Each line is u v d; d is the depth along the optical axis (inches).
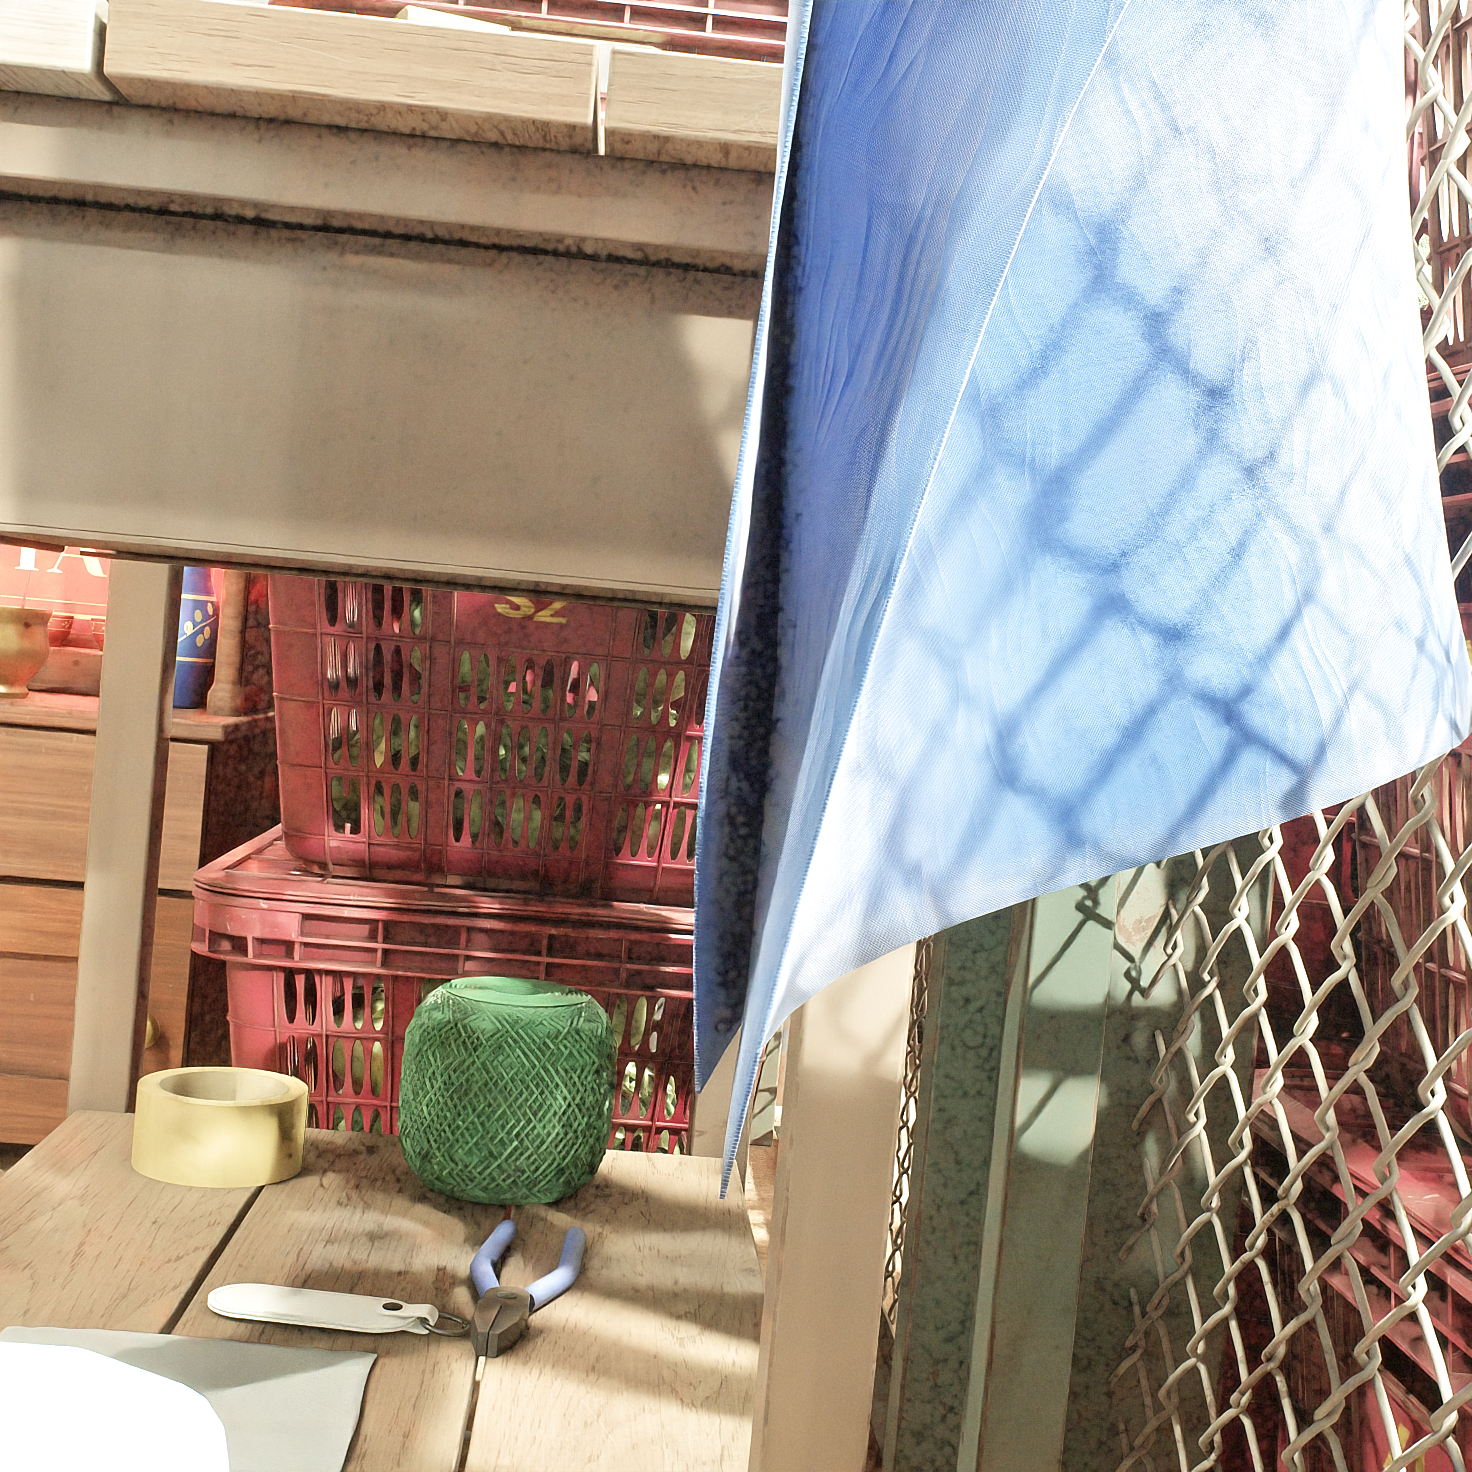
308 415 29.57
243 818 78.44
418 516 29.73
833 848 20.36
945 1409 41.15
